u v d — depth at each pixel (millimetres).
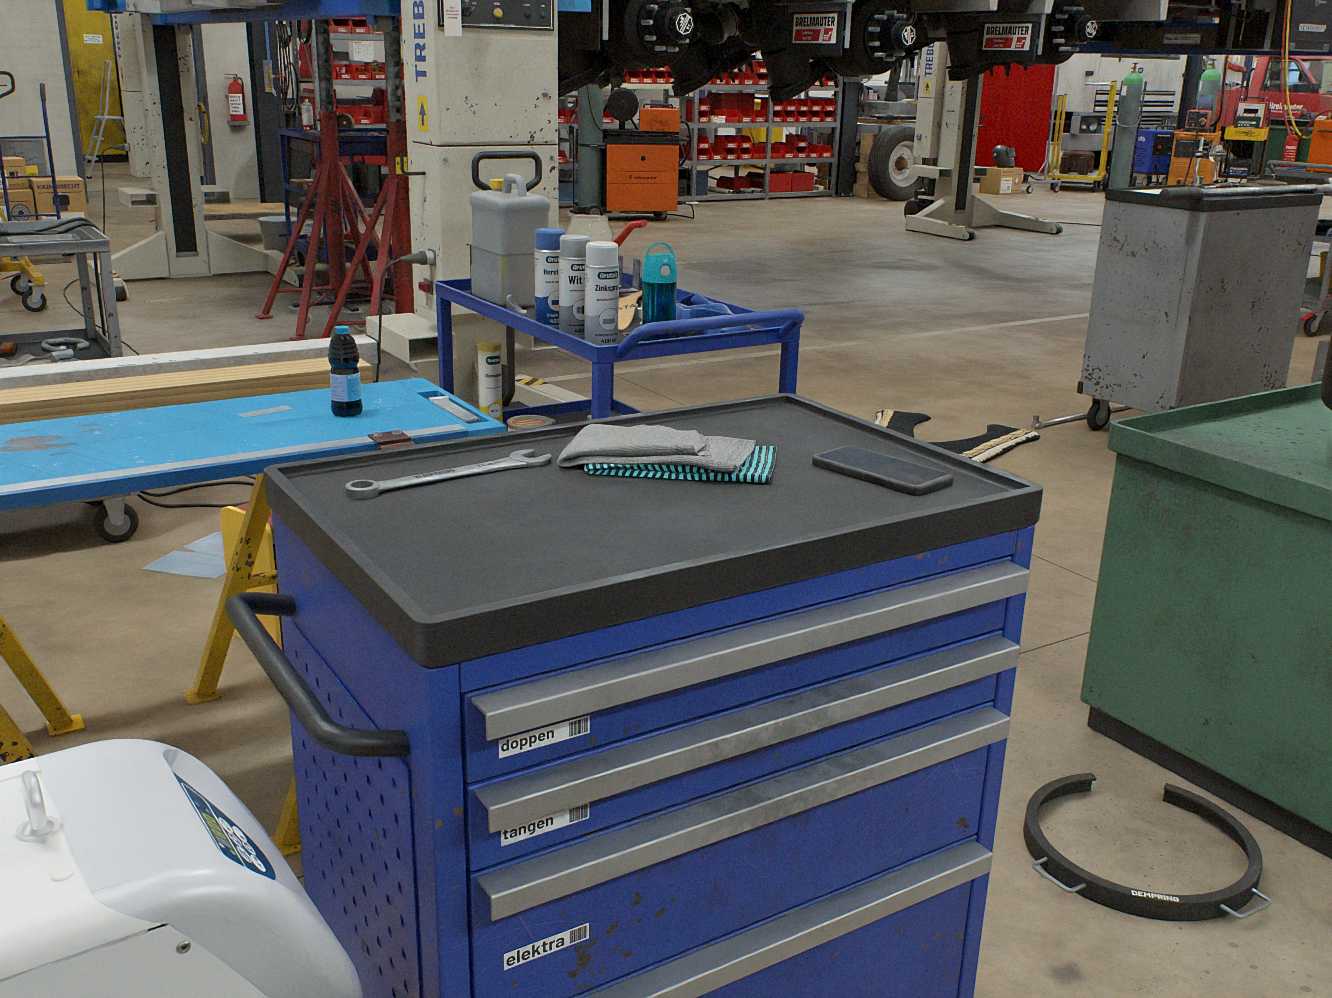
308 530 1251
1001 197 14619
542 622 1069
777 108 13494
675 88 7616
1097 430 5237
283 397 2458
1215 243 4660
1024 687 3044
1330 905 2271
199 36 12017
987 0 6471
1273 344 5052
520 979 1185
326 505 1304
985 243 10745
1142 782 2649
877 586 1286
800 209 12908
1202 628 2543
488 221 2798
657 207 11586
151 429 2231
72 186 9040
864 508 1335
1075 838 2450
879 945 1470
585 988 1234
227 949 908
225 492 4245
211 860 914
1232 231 4693
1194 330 4749
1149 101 17848
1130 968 2099
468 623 1030
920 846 1455
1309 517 2310
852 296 8129
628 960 1255
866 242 10624
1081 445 5021
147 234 10050
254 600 1343
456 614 1028
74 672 3000
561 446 1521
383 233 5774
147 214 11252
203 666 2879
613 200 11495
